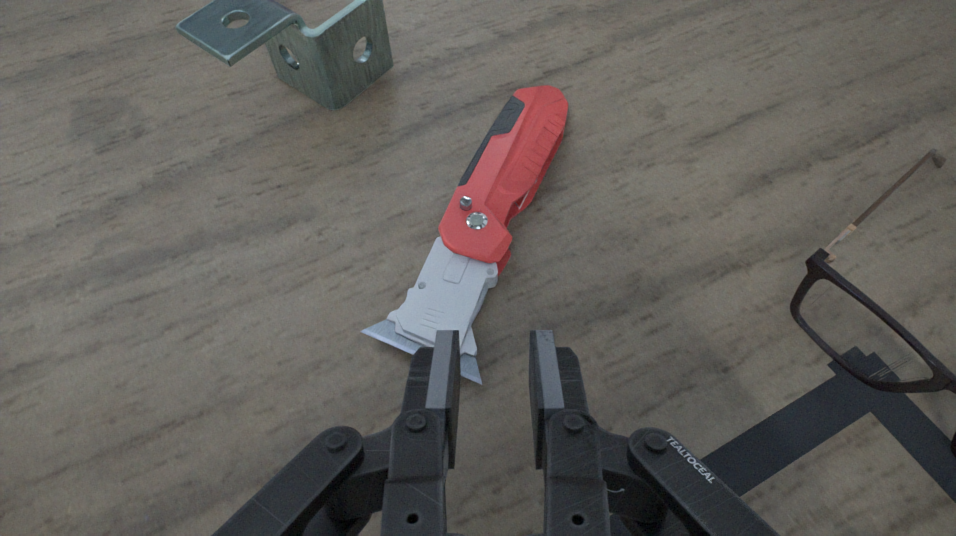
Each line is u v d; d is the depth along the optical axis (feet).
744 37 1.229
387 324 0.876
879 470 0.790
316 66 1.040
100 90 1.167
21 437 0.823
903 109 1.122
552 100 1.062
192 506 0.775
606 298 0.924
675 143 1.084
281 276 0.950
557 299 0.924
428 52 1.214
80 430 0.827
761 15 1.263
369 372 0.866
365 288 0.937
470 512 0.769
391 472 0.424
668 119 1.114
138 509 0.774
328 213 1.011
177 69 1.195
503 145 1.000
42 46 1.234
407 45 1.225
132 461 0.805
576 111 1.127
